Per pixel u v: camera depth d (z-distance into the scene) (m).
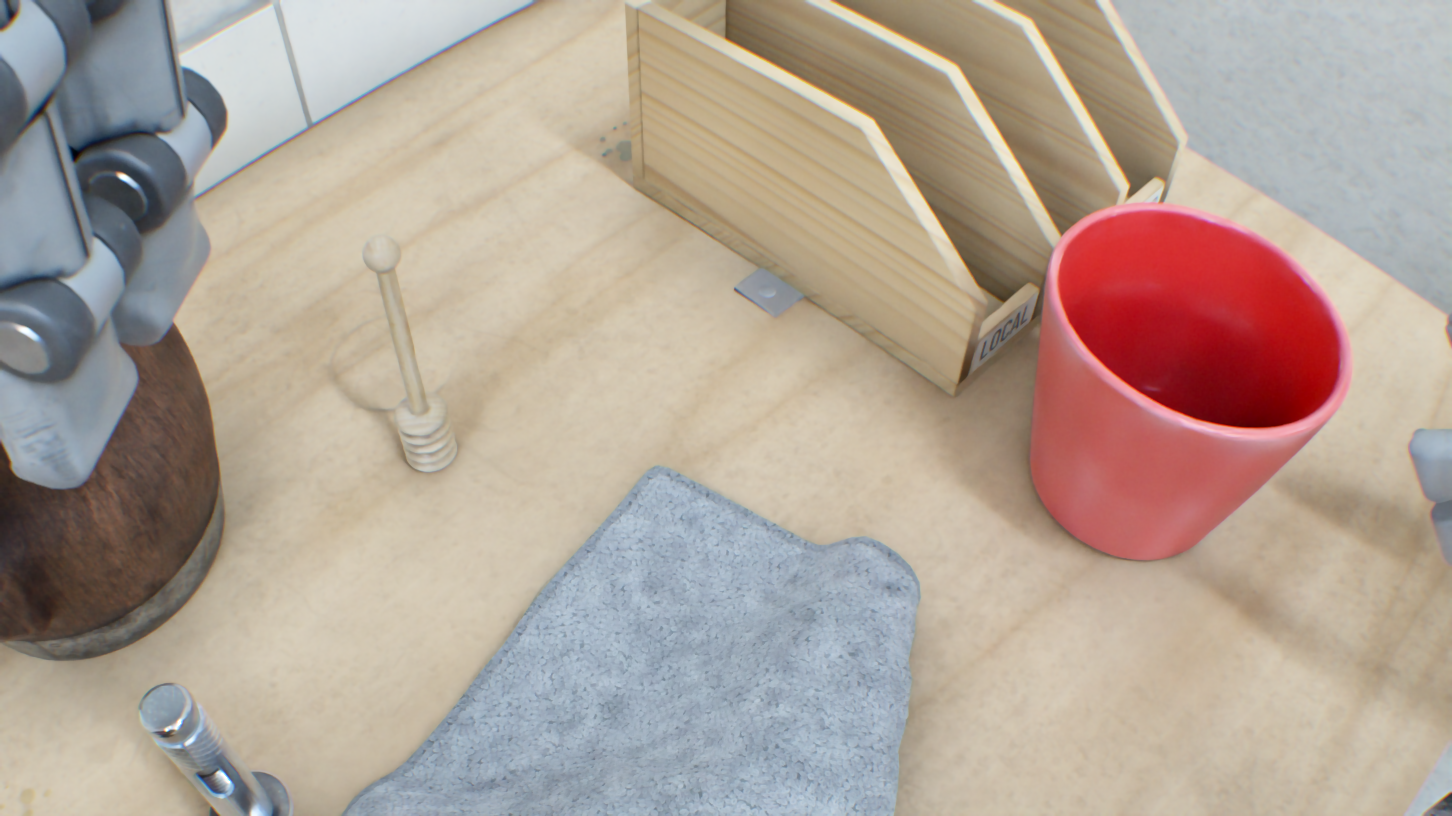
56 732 0.419
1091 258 0.411
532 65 0.595
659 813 0.354
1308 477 0.464
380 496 0.464
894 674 0.390
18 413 0.147
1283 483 0.462
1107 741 0.411
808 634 0.393
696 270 0.519
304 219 0.542
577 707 0.408
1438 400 0.484
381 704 0.422
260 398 0.490
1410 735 0.409
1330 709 0.414
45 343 0.134
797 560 0.440
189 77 0.152
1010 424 0.476
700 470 0.467
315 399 0.489
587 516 0.458
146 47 0.134
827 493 0.461
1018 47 0.458
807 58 0.480
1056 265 0.386
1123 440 0.378
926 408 0.480
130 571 0.393
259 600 0.443
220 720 0.420
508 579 0.445
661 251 0.525
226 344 0.506
